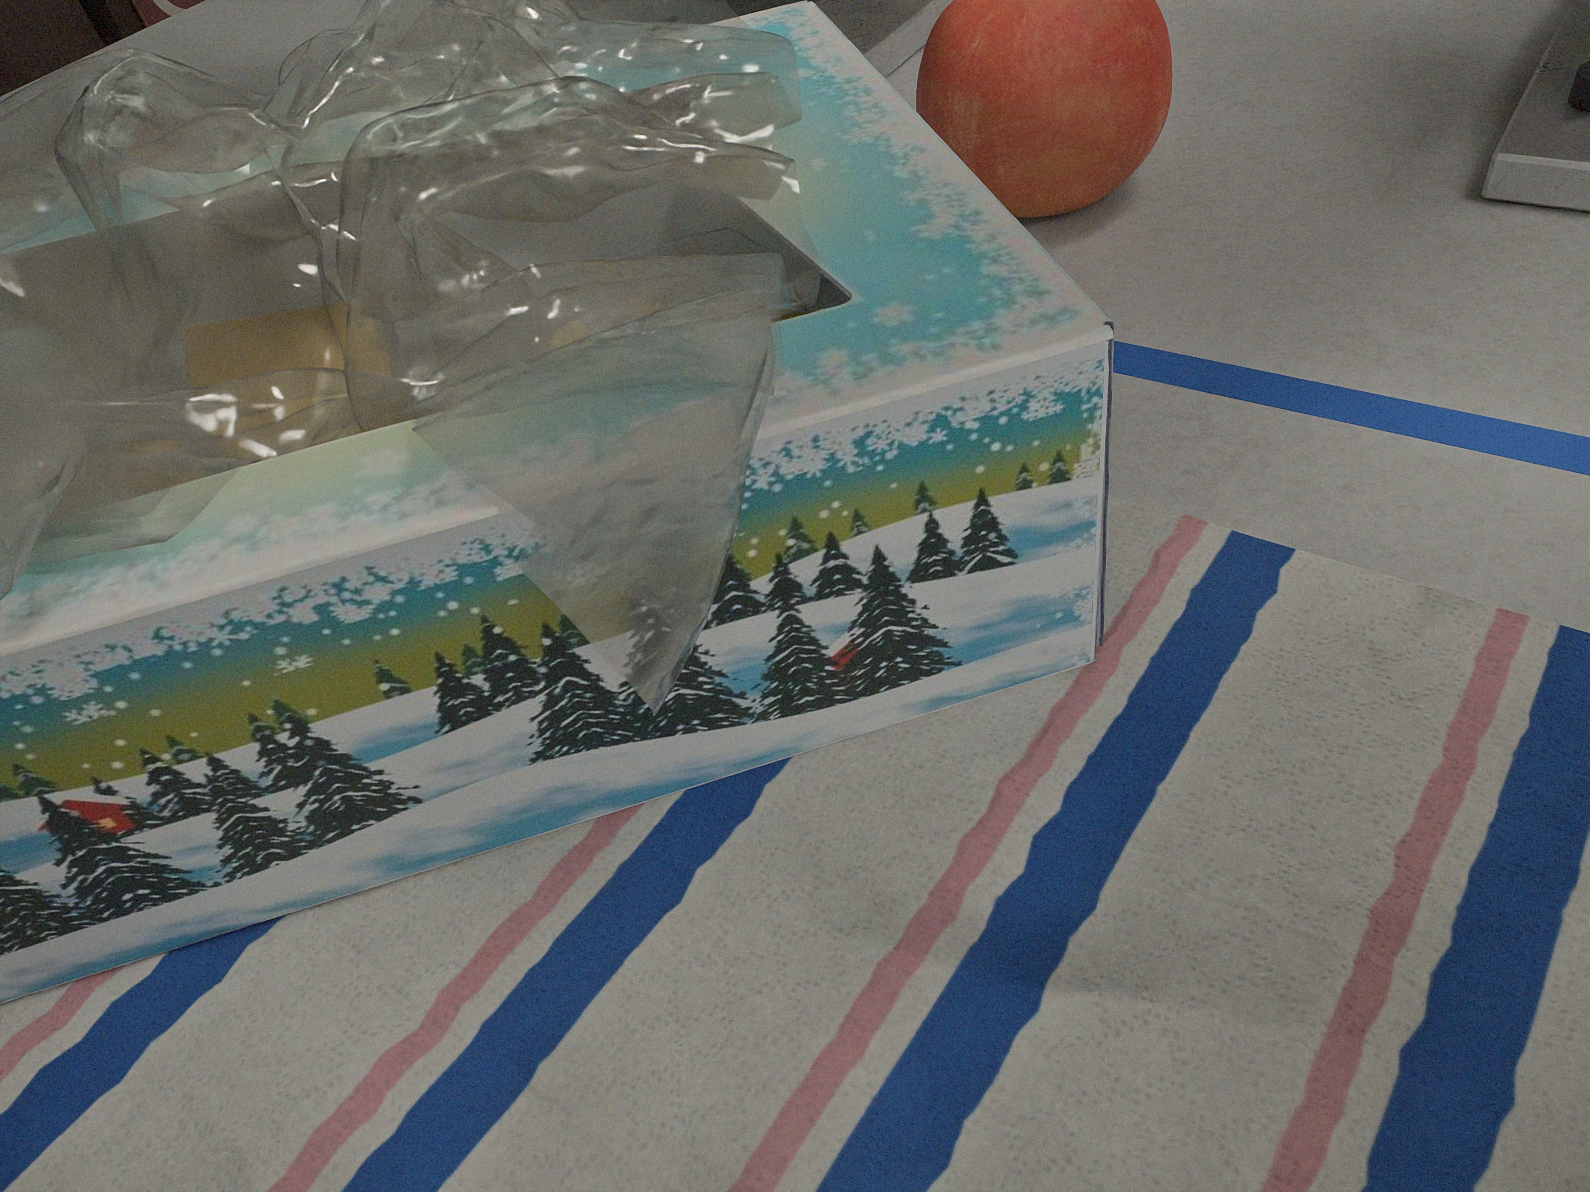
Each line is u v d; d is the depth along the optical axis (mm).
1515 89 435
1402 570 281
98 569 205
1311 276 371
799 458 211
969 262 234
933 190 257
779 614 235
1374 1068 202
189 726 214
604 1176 208
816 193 264
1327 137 430
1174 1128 200
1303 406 327
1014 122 373
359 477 213
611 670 233
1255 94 462
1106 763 253
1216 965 219
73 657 198
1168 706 262
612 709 240
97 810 221
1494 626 264
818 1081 211
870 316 226
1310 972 215
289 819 236
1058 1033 214
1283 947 219
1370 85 454
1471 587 274
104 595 199
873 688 257
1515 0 487
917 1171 200
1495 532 285
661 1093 216
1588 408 311
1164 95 384
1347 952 216
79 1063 238
